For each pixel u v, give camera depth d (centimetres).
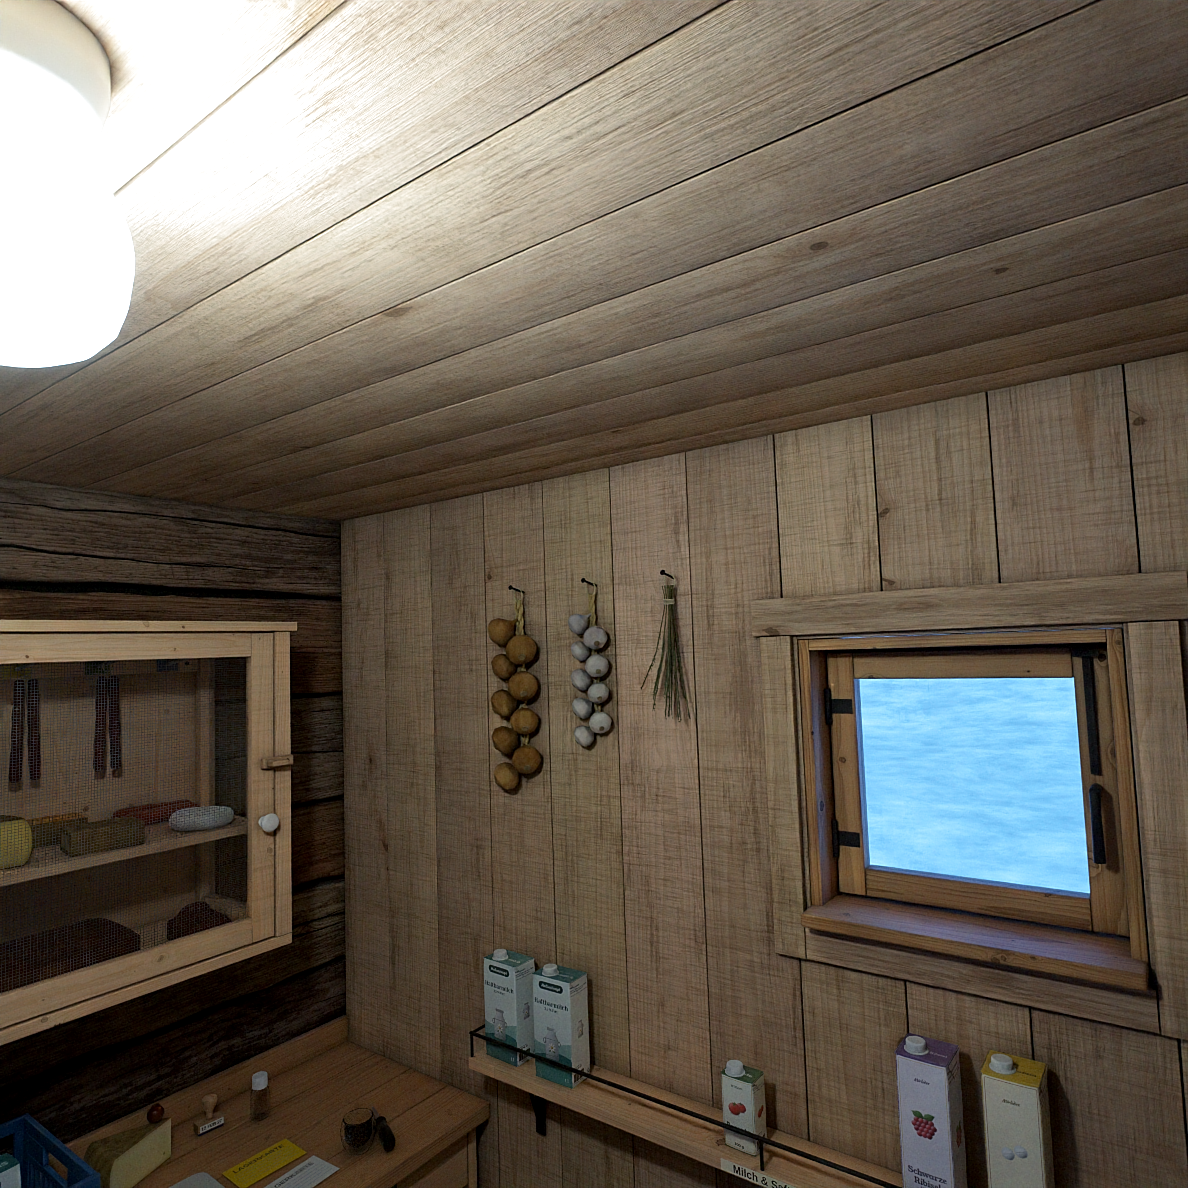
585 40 46.1
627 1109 136.4
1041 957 103.8
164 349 89.3
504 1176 164.1
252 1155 151.2
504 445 135.7
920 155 58.1
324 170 57.5
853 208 64.9
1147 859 100.2
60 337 42.9
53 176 40.4
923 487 119.4
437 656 181.7
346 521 204.0
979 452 115.0
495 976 155.7
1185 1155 98.2
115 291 44.1
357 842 196.6
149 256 68.8
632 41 46.3
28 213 39.3
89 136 44.8
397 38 45.4
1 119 39.8
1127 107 53.6
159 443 127.3
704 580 141.1
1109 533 105.2
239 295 76.8
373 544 197.0
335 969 196.1
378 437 128.1
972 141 56.7
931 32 46.3
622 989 148.4
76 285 41.6
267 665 152.6
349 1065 183.4
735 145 56.2
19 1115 142.6
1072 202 65.2
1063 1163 105.8
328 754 198.2
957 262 74.9
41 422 114.3
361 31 44.8
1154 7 45.1
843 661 132.8
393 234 66.6
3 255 38.8
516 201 62.3
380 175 58.3
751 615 135.5
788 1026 129.0
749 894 133.9
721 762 137.9
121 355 90.7
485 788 171.3
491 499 173.4
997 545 113.8
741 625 136.5
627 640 150.6
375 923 191.4
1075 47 48.0
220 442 127.8
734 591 137.6
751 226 67.2
